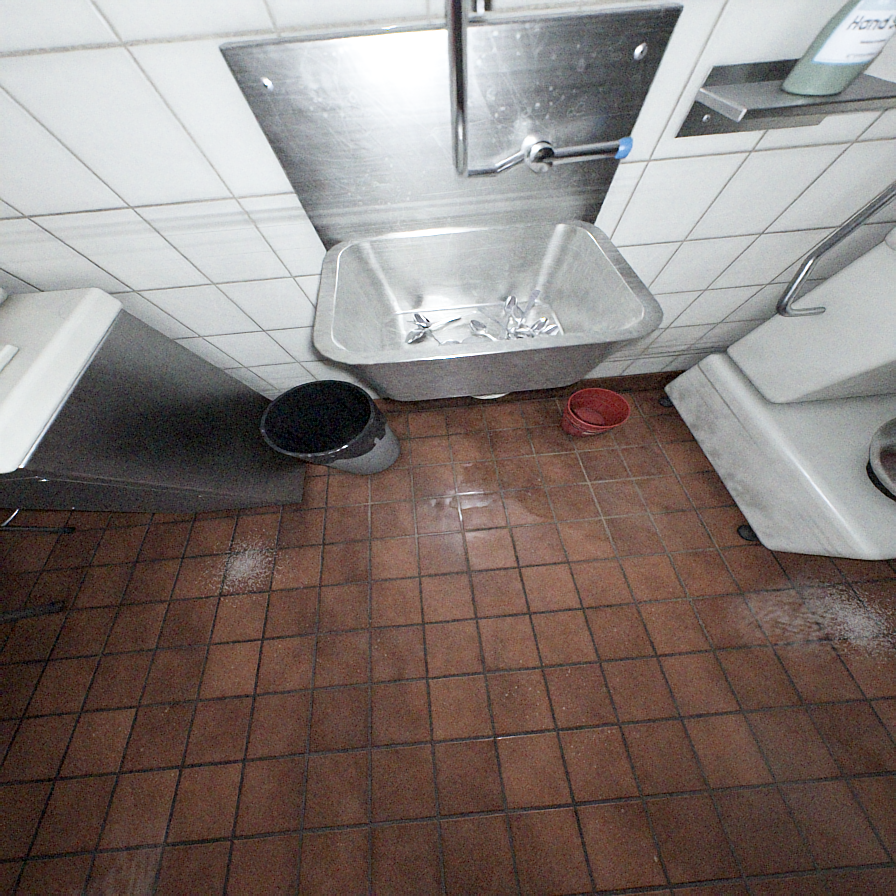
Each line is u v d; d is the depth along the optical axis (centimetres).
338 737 76.4
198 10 27.9
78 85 31.6
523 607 88.9
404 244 49.6
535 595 90.4
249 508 108.1
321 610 90.8
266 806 70.9
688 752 72.3
